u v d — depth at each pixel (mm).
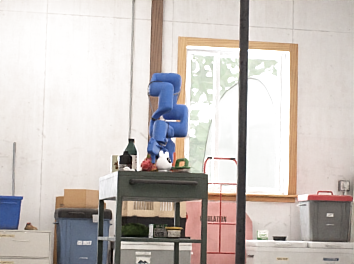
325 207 9648
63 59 9908
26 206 9704
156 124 5943
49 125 9820
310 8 10462
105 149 9905
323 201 9643
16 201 9012
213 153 10234
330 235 9644
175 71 10117
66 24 9947
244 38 7750
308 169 10292
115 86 9984
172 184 5576
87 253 9115
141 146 9978
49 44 9895
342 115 10419
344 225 9672
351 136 10416
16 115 9767
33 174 9746
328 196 9644
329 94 10413
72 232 9098
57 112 9848
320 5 10486
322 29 10466
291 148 10259
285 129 10370
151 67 10032
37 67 9851
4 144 9719
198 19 10215
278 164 10392
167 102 6043
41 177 9758
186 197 5642
